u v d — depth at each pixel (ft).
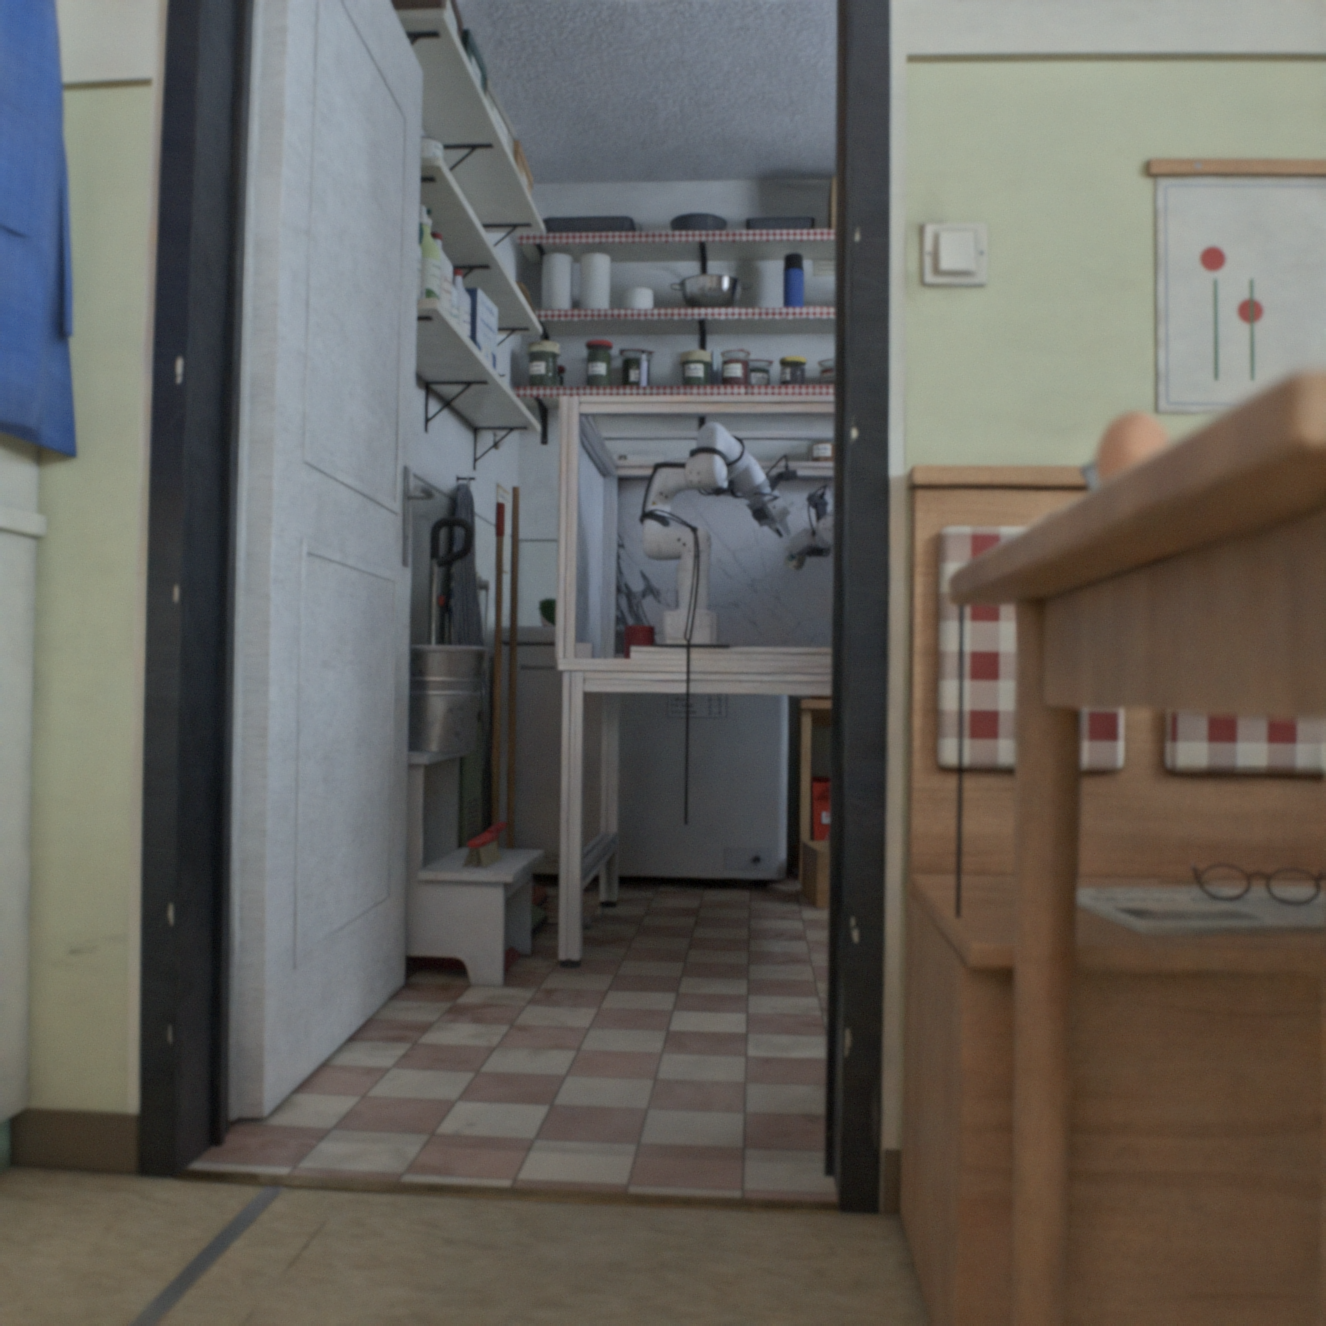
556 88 13.052
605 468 12.011
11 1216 4.824
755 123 13.814
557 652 9.477
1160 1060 3.616
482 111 10.487
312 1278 4.398
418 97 8.755
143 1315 4.081
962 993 3.668
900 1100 5.064
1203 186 5.019
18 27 4.785
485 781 13.862
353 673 7.421
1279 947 3.539
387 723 8.223
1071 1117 3.633
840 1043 5.144
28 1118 5.334
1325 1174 3.572
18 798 5.276
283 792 6.215
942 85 5.122
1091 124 5.071
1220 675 2.086
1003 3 5.112
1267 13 5.027
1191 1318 3.594
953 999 3.824
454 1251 4.645
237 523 5.873
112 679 5.356
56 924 5.358
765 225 14.751
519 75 12.774
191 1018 5.431
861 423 5.092
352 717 7.412
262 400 6.024
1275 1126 3.586
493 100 11.057
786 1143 5.834
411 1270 4.481
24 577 5.302
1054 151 5.081
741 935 10.839
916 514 4.966
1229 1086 3.599
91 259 5.398
